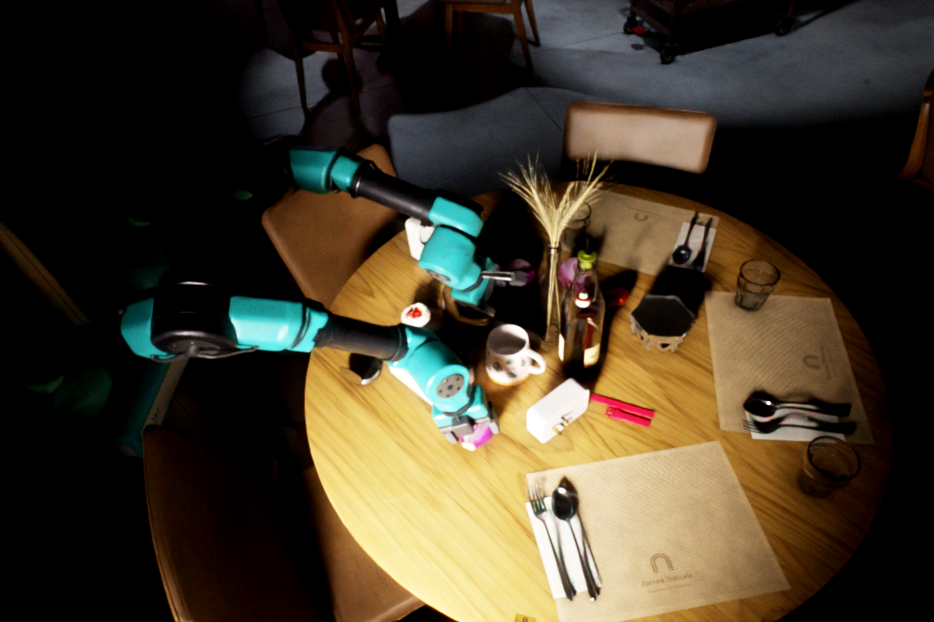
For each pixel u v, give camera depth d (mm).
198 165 3288
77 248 2878
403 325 1029
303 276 1675
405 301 1449
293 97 3726
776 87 3378
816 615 1591
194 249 2806
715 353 1277
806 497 1056
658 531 1035
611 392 1232
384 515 1092
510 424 1199
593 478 1109
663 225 1562
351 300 1465
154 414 1228
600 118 1825
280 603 1142
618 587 979
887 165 2836
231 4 4859
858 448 1110
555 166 3031
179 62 4194
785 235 2569
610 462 1128
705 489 1079
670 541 1022
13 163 3450
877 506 1036
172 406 1435
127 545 1865
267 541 1265
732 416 1173
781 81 3417
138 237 1349
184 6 4908
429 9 4486
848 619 1579
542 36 4036
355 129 3416
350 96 3680
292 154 1092
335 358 1347
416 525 1075
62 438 1163
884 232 2536
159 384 1253
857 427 1137
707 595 961
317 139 3375
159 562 974
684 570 989
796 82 3398
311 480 1474
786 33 3803
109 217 1257
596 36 3976
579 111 1828
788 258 1449
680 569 991
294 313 864
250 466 1829
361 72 3883
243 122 3565
